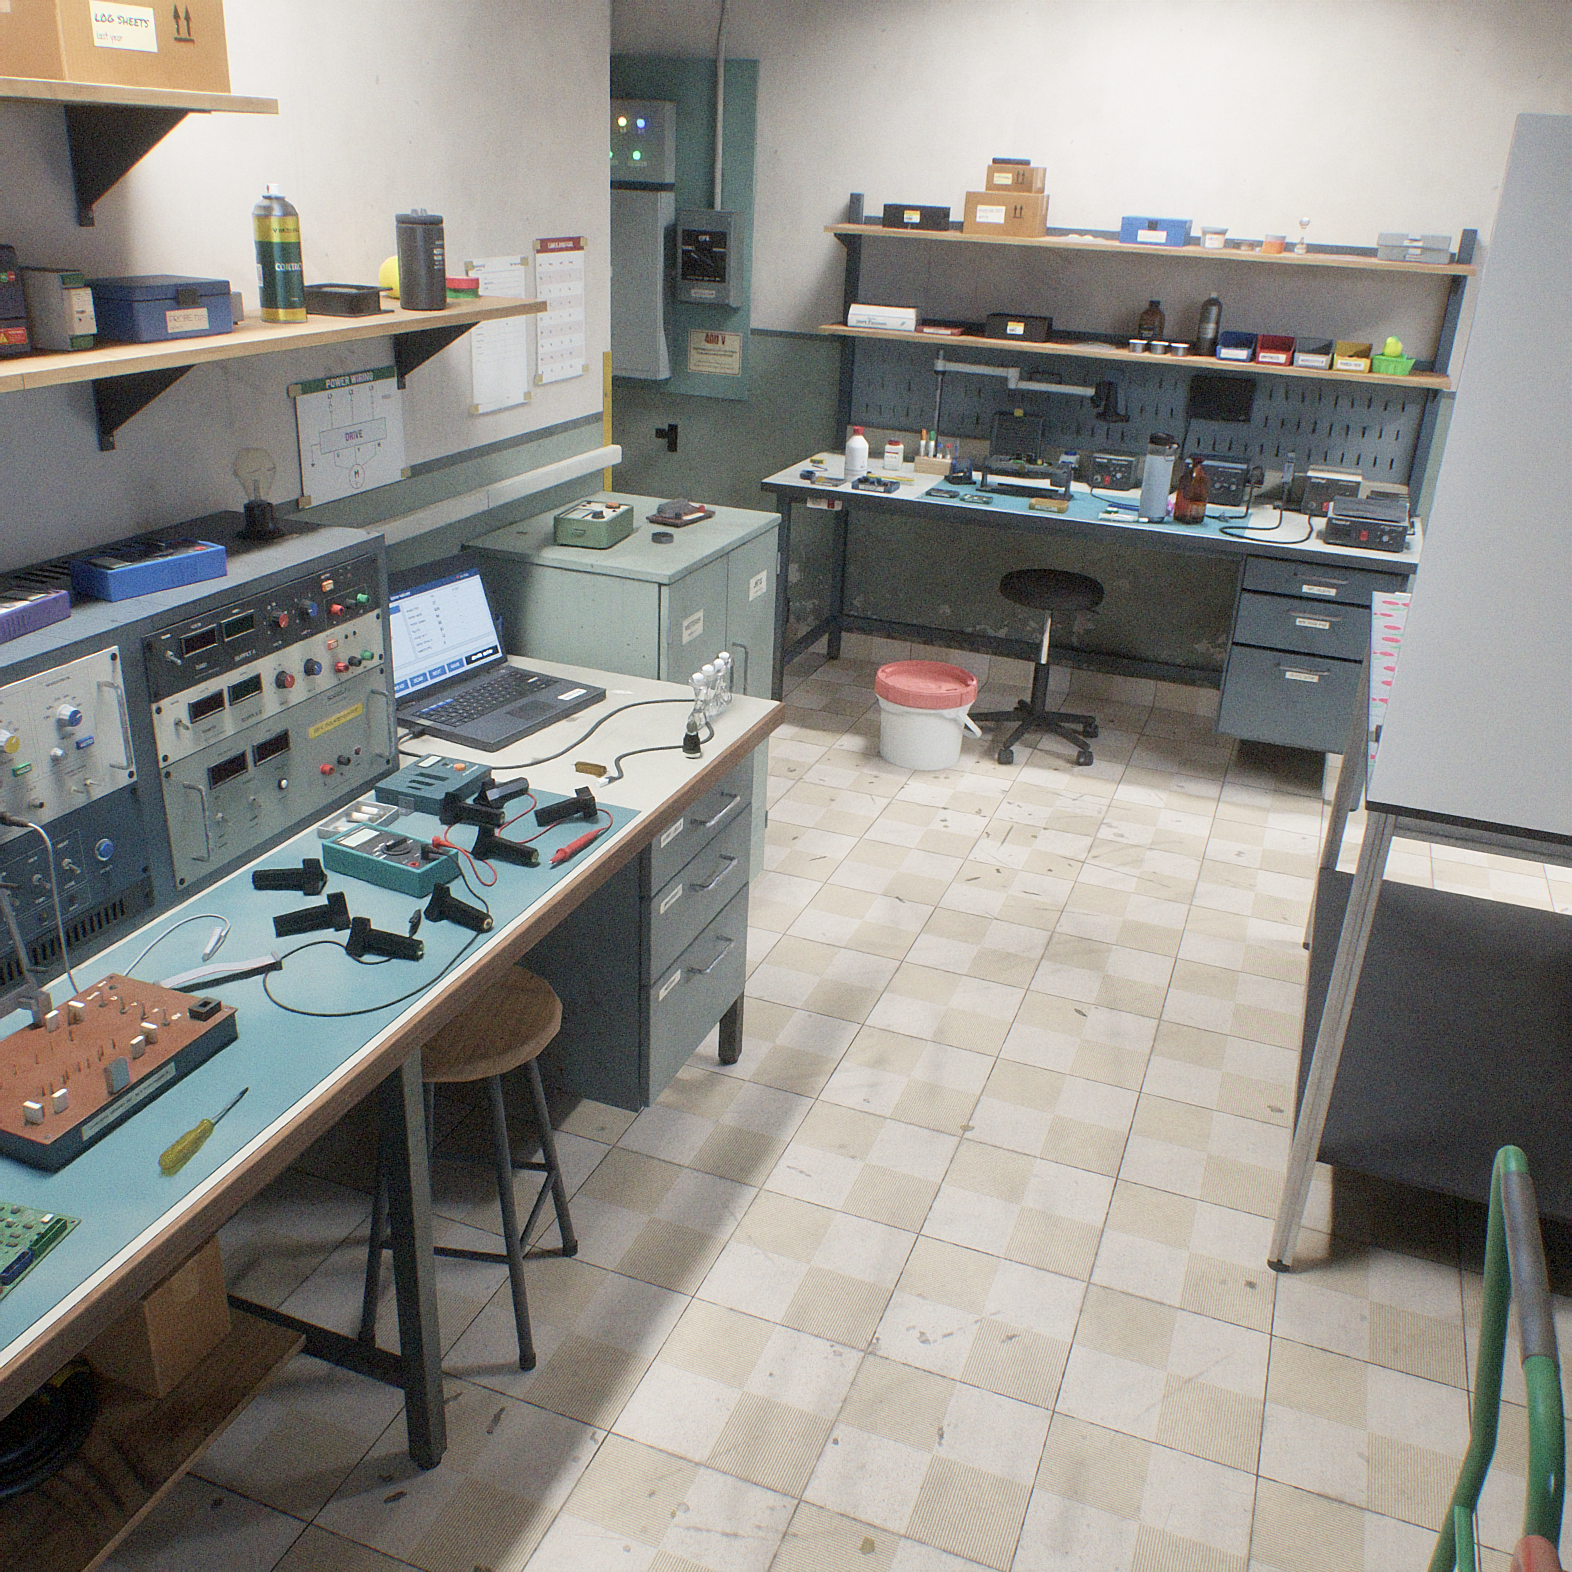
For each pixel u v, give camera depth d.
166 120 1.850
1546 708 2.029
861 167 4.905
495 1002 2.190
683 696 2.768
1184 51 4.435
